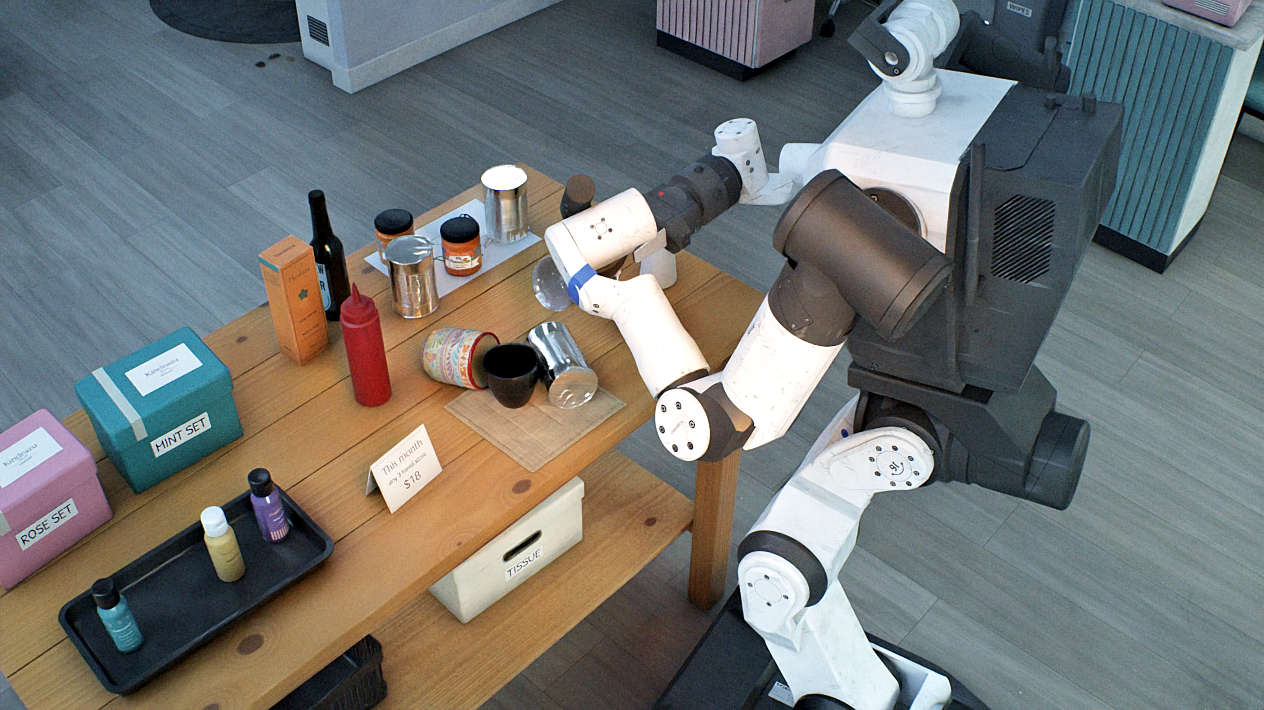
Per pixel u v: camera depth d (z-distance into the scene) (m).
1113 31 2.984
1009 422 1.317
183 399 1.532
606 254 1.353
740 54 3.978
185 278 3.181
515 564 2.069
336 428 1.666
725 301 1.895
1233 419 2.798
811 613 1.741
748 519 2.554
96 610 1.403
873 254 1.037
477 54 4.190
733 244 3.320
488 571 2.018
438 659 1.990
